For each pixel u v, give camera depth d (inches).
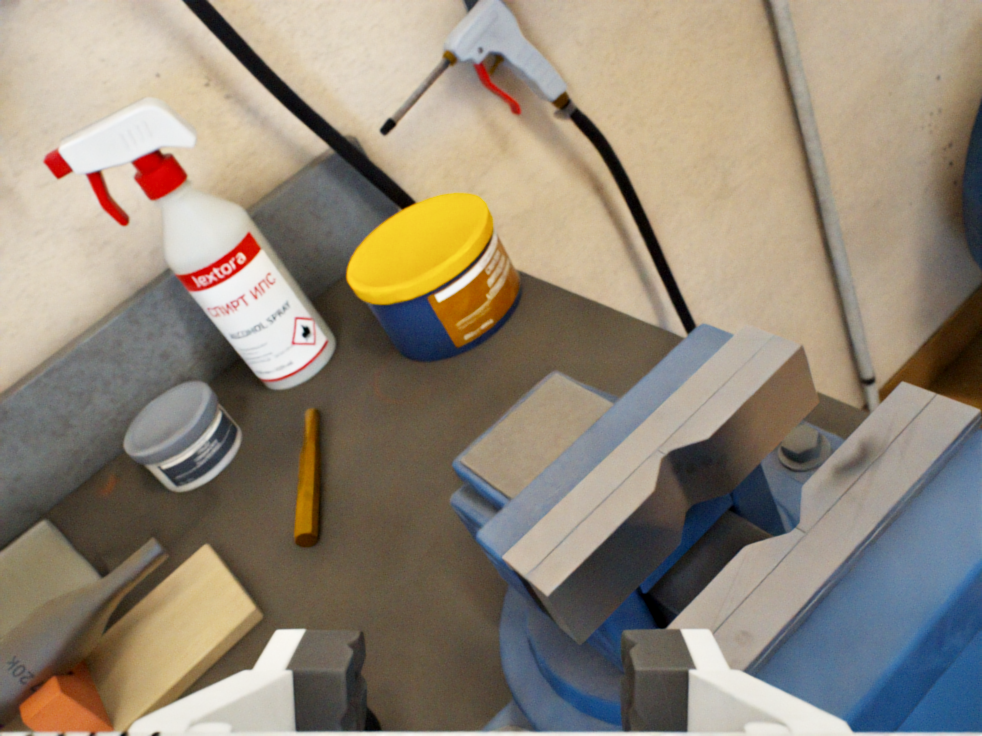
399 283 24.96
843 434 18.54
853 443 10.78
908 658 9.10
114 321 29.19
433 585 20.37
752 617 9.71
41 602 25.94
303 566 22.70
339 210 32.26
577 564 11.24
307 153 31.89
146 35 27.81
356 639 5.83
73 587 25.94
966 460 10.29
